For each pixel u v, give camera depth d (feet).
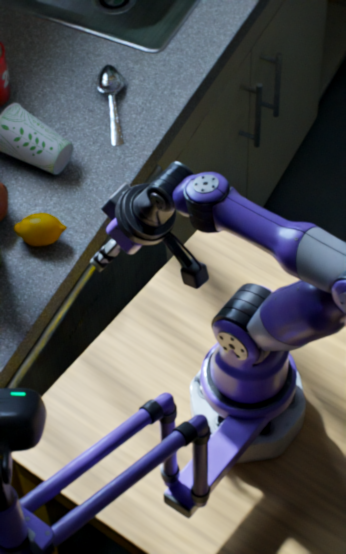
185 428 3.998
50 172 5.907
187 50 6.458
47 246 5.686
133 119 6.161
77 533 7.236
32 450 5.037
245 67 7.355
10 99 6.279
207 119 7.050
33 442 3.375
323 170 9.872
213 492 4.896
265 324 4.293
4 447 3.336
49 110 6.220
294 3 7.822
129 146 6.050
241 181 8.207
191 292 5.498
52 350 5.757
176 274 5.561
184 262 4.522
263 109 8.060
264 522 4.808
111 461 4.996
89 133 6.112
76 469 3.867
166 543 4.768
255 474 4.939
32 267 5.615
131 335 5.368
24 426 3.337
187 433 3.990
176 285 5.524
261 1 6.736
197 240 5.675
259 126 7.593
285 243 3.949
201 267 4.485
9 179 5.945
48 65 6.423
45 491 3.797
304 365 5.246
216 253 5.626
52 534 3.660
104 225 5.786
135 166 5.968
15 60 6.457
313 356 5.272
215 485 4.650
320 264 3.890
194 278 4.498
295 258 3.928
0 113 6.220
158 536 4.787
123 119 6.163
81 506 3.768
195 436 4.011
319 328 4.087
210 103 6.993
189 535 4.785
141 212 4.360
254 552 4.732
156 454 3.927
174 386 5.204
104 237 5.844
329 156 9.962
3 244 5.702
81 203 5.837
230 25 6.569
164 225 4.464
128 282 6.413
